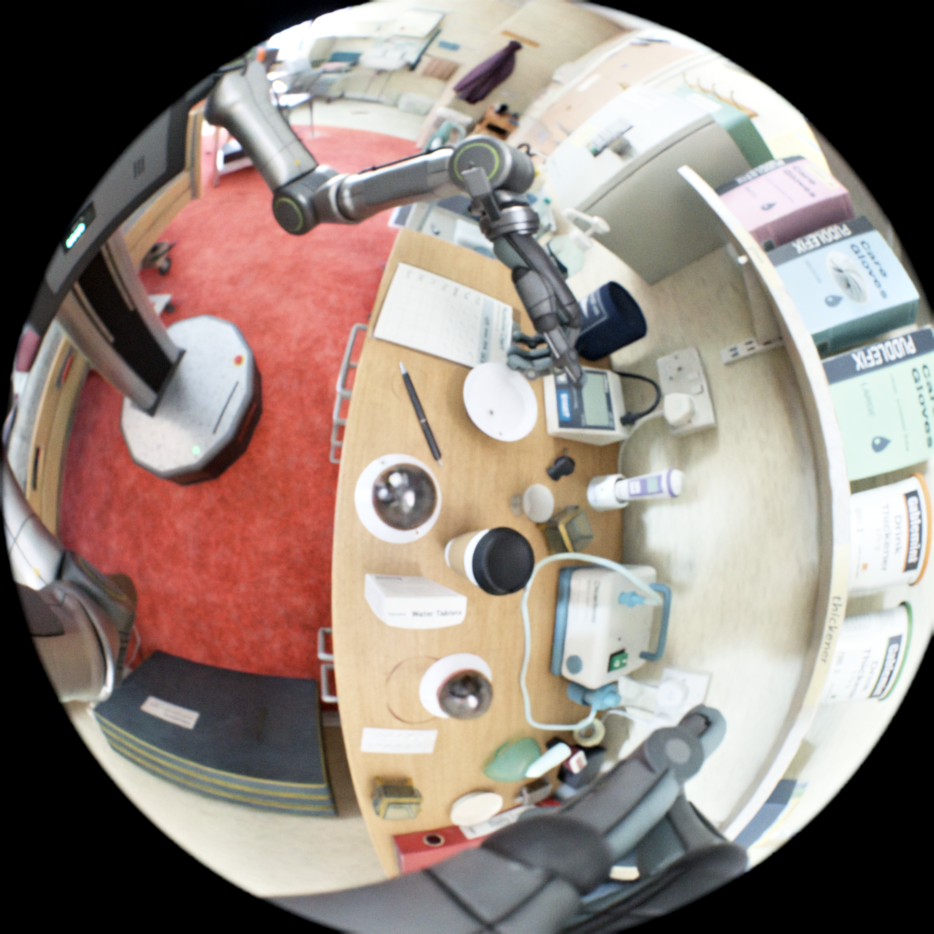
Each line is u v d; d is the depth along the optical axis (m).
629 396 0.560
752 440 0.328
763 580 0.280
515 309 0.470
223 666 0.693
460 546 0.300
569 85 0.656
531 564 0.276
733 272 0.325
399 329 0.359
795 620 0.212
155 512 0.664
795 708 0.098
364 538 0.307
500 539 0.265
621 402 0.462
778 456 0.286
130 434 0.482
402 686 0.291
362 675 0.273
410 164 0.210
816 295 0.122
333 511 1.050
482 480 0.389
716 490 0.380
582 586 0.376
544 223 0.763
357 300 1.208
